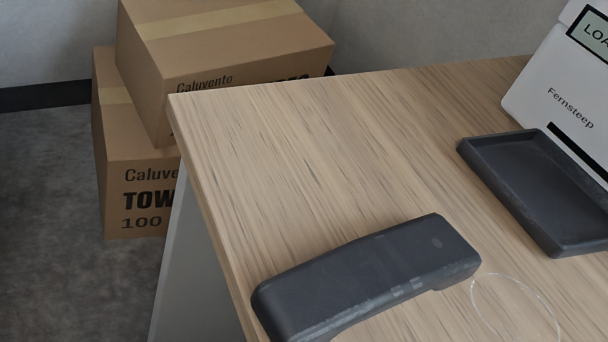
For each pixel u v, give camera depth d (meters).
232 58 0.958
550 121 0.488
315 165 0.489
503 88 0.571
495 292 0.397
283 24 1.039
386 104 0.551
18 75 1.422
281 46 0.986
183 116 0.536
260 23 1.042
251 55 0.965
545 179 0.469
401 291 0.361
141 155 1.022
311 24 1.040
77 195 1.284
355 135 0.518
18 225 1.219
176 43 0.991
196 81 0.943
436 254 0.385
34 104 1.494
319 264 0.378
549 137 0.490
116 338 1.029
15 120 1.474
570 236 0.426
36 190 1.294
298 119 0.534
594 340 0.371
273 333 0.359
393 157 0.497
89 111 1.503
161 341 0.915
